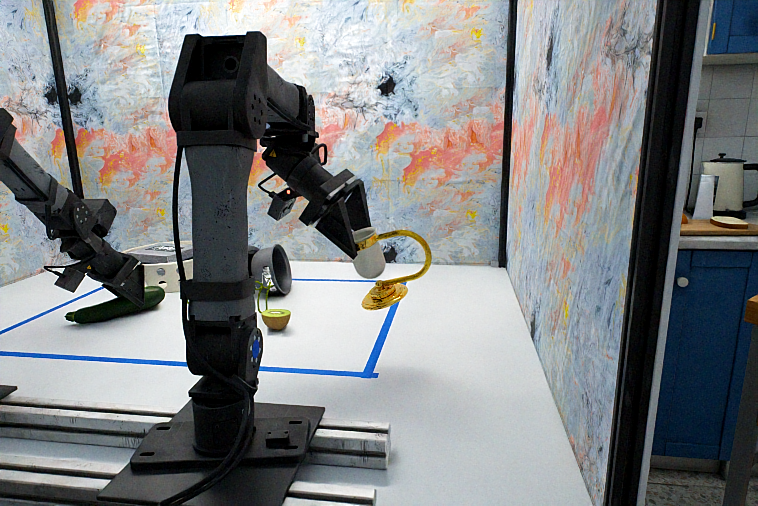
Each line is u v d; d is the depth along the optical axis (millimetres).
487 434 654
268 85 595
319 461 598
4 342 974
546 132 835
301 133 752
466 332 982
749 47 1643
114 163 1560
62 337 994
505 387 771
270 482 504
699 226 1643
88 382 810
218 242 522
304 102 752
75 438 646
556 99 758
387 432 602
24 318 1101
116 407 659
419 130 1395
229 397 530
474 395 750
